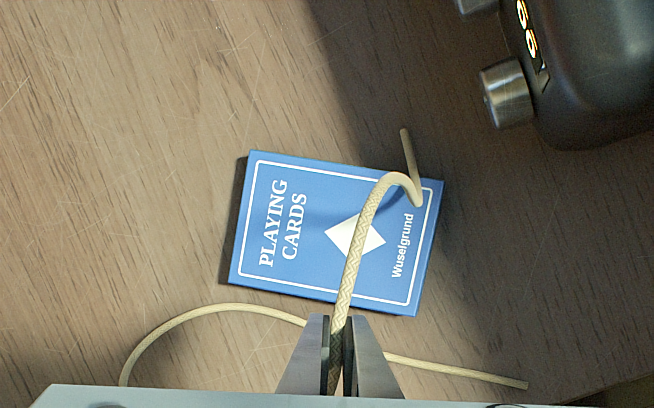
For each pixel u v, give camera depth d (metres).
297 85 0.419
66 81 0.440
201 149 0.434
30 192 0.455
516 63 0.338
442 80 0.406
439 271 0.424
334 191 0.406
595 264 0.410
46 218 0.456
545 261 0.414
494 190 0.412
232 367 0.453
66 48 0.437
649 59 0.252
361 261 0.410
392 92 0.412
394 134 0.415
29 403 0.479
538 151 0.405
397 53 0.408
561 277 0.414
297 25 0.414
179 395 0.139
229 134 0.430
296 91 0.420
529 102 0.339
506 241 0.415
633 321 0.411
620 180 0.400
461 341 0.428
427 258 0.404
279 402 0.138
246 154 0.430
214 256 0.443
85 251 0.456
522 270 0.416
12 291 0.468
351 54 0.412
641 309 0.410
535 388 0.426
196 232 0.443
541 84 0.300
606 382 0.419
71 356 0.469
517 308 0.420
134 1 0.426
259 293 0.443
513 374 0.427
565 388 0.424
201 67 0.426
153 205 0.444
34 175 0.453
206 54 0.424
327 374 0.226
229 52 0.422
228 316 0.448
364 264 0.410
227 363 0.453
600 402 1.138
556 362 0.422
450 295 0.425
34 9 0.436
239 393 0.141
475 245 0.418
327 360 0.224
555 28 0.261
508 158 0.408
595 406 1.140
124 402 0.136
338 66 0.414
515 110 0.341
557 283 0.415
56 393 0.139
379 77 0.411
